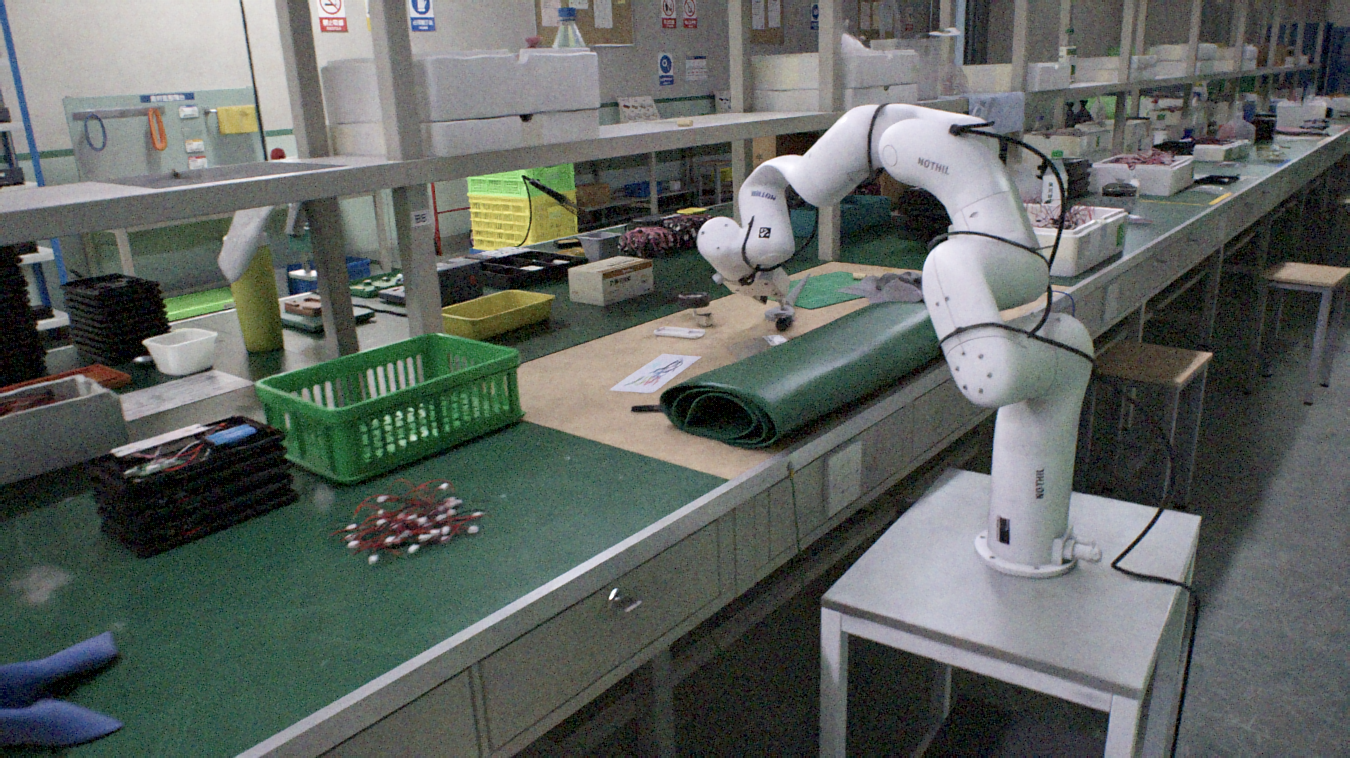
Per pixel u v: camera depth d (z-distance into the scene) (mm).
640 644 1017
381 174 1337
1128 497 2696
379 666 786
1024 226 1106
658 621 1035
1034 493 1126
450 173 1426
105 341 1709
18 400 1265
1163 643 1328
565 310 1964
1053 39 15503
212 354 1665
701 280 2185
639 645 1016
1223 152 4088
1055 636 1026
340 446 1132
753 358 1365
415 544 994
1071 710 1825
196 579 940
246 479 1063
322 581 926
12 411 1225
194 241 5601
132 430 1375
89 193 1152
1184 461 2570
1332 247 4950
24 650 826
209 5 5423
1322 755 1662
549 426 1320
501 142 1481
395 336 1825
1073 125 4721
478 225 7029
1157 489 2384
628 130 1857
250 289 1712
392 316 1985
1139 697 937
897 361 1397
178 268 5557
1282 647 1977
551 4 7343
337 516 1067
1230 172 3739
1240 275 5295
